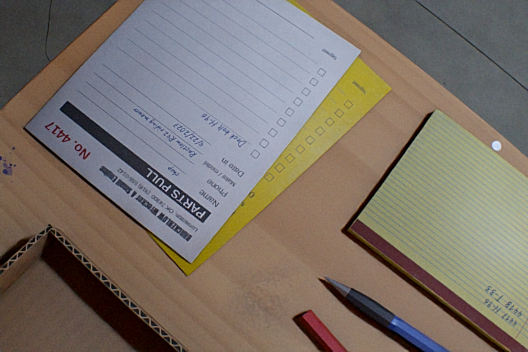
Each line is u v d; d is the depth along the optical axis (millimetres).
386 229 391
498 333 363
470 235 387
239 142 419
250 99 430
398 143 419
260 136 420
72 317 381
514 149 414
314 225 401
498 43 1443
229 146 419
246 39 446
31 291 387
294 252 396
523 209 391
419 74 436
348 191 408
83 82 438
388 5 1486
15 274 380
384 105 429
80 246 401
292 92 431
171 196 408
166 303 387
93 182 413
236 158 416
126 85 436
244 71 437
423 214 394
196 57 442
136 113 429
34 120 430
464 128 421
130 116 428
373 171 413
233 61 440
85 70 442
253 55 441
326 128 423
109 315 381
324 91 430
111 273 395
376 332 375
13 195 414
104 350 373
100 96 434
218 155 417
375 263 391
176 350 372
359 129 423
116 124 427
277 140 419
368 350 371
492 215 391
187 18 453
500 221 389
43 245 384
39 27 1493
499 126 1367
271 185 410
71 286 388
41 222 407
